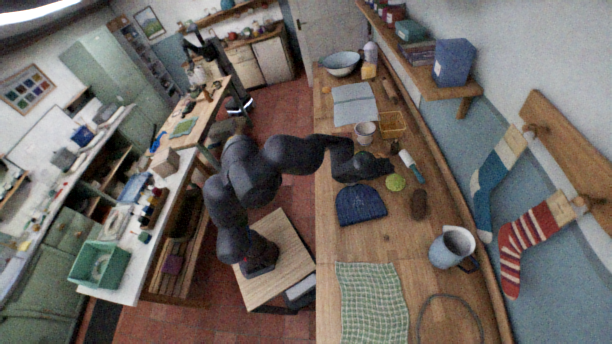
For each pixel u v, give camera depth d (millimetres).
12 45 1654
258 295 900
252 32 3425
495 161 501
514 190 507
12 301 1279
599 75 237
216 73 3581
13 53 1678
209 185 509
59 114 2268
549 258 383
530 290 441
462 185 799
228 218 573
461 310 614
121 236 1362
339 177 739
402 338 619
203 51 2560
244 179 464
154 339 1623
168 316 1730
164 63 3951
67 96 2374
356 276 778
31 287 1443
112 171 2632
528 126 352
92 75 2498
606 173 237
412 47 786
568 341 310
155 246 1246
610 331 251
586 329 280
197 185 2546
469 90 587
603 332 258
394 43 890
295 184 2271
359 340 650
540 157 402
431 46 759
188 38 3551
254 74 3597
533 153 423
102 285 1007
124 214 1478
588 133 269
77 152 2519
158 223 1337
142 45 3507
